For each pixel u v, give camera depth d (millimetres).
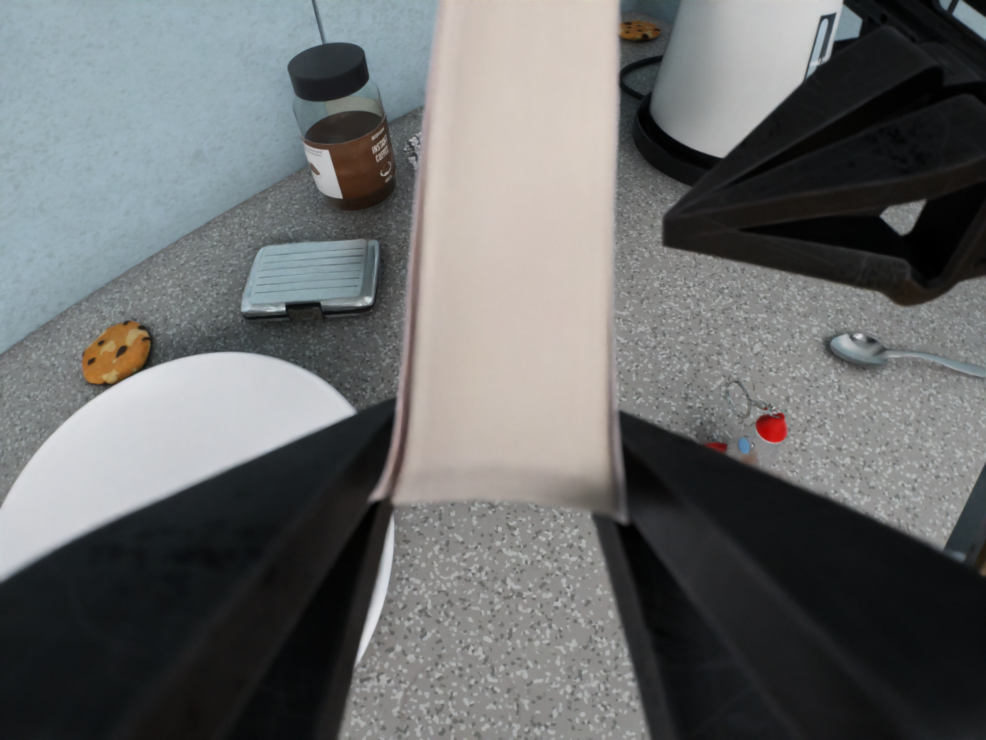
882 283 128
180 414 358
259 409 357
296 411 349
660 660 63
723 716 58
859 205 111
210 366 356
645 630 66
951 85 113
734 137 450
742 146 128
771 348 391
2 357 418
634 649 70
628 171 512
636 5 735
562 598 302
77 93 354
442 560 317
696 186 131
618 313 415
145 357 402
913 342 390
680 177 494
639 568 72
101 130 384
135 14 349
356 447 69
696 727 58
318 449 67
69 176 386
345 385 388
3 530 293
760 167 124
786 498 54
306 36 455
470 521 330
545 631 293
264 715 58
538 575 310
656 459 66
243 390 358
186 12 373
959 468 331
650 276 435
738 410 364
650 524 64
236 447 353
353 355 402
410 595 306
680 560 56
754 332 400
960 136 97
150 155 425
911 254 134
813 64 400
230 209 506
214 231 489
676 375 382
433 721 270
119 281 460
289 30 440
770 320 406
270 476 58
